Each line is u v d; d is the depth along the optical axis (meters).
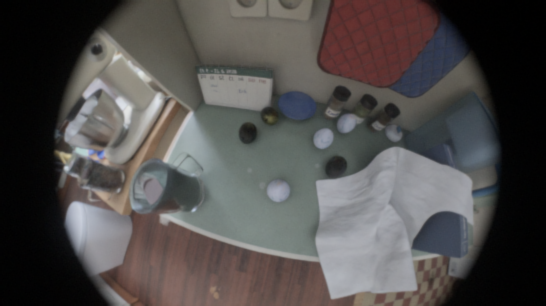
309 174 0.282
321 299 0.772
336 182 0.262
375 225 0.164
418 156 0.189
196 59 0.274
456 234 0.098
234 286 0.803
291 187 0.270
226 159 0.289
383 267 0.169
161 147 0.416
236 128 0.321
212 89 0.300
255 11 0.151
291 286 0.822
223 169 0.280
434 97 0.210
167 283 0.741
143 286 0.679
